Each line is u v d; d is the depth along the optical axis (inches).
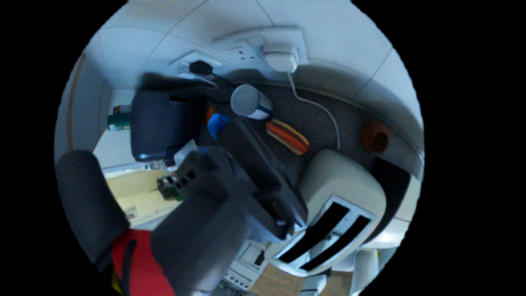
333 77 5.61
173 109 14.36
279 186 2.68
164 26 2.86
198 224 2.02
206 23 3.42
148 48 4.87
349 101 7.38
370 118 6.17
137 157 11.93
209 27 3.83
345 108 7.95
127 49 3.55
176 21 2.74
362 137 6.86
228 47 5.67
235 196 2.21
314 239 5.19
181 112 15.61
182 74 9.89
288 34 3.18
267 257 6.62
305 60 4.91
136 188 84.35
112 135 23.50
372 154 6.45
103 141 20.44
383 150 4.15
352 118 7.64
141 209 71.49
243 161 2.97
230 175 2.50
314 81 7.89
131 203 70.68
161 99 12.47
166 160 16.23
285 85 11.24
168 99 13.37
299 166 11.76
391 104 2.34
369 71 2.24
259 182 3.05
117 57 3.82
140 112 10.56
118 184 65.57
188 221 2.03
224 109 16.70
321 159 6.92
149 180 97.01
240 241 2.28
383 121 4.94
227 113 16.47
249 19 3.00
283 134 11.09
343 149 8.71
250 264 38.43
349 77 4.30
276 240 2.55
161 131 13.77
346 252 3.01
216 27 3.85
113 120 13.49
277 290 23.79
